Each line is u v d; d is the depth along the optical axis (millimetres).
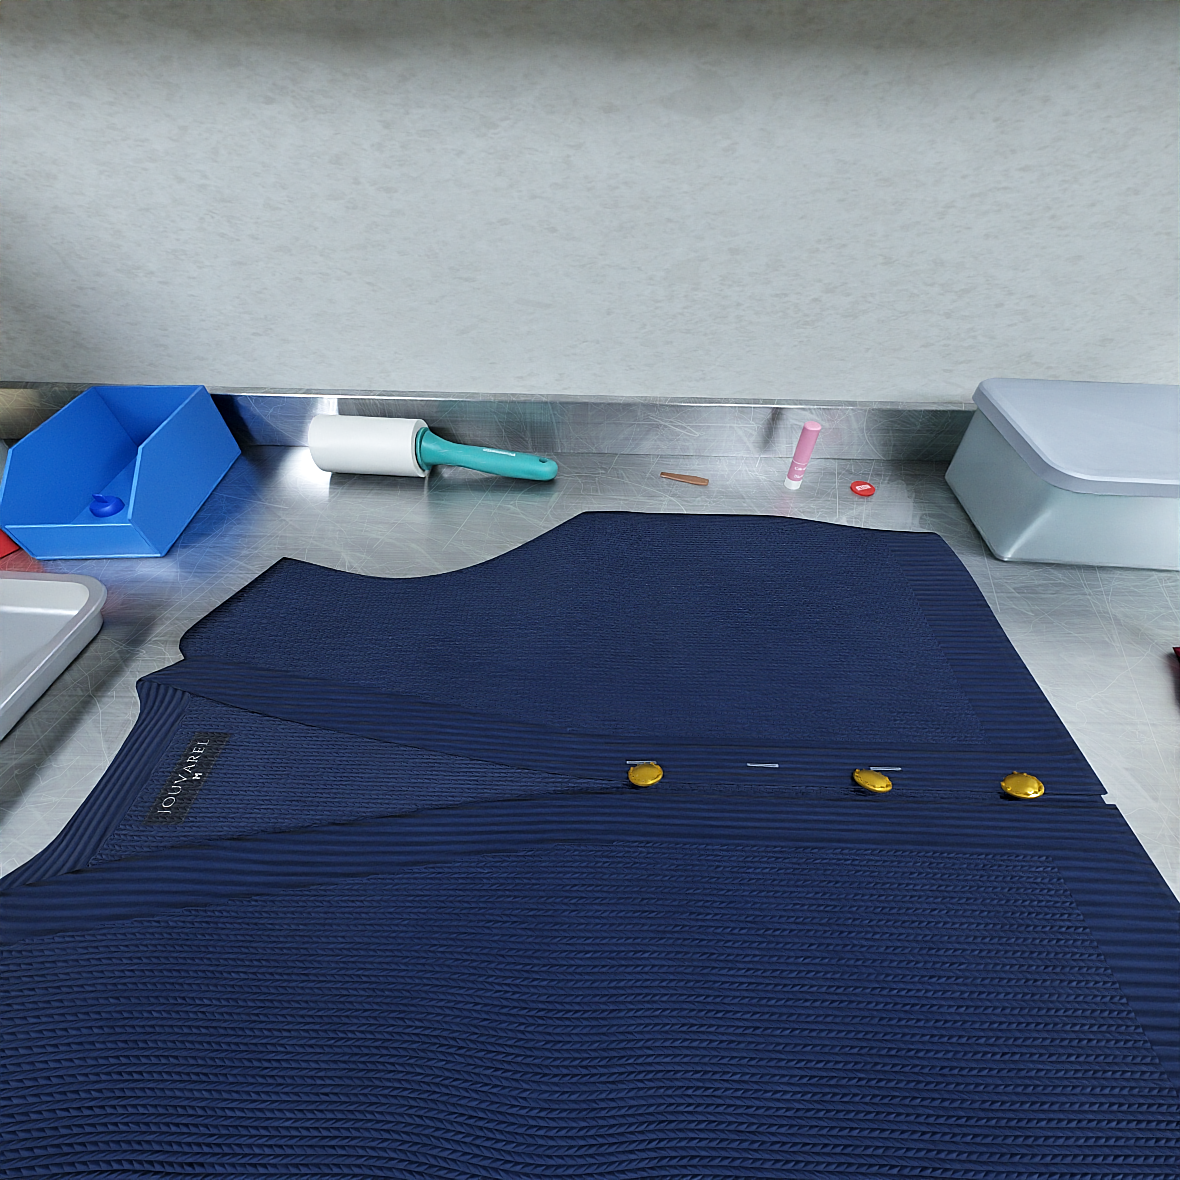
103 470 509
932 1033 236
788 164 398
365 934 259
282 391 530
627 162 399
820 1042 233
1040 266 443
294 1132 213
